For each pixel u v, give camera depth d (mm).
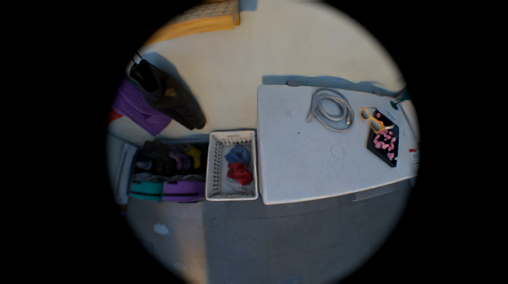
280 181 370
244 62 486
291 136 427
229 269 869
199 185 895
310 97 501
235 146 1231
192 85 573
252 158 1203
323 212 1091
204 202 1081
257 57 467
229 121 953
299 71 543
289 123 446
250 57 465
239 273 860
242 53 444
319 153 409
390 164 390
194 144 1287
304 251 953
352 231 1017
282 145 413
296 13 302
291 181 371
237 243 965
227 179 1117
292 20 326
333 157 406
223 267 872
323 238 998
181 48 380
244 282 828
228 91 648
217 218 1036
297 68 526
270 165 387
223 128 1055
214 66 488
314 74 558
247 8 286
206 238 961
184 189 757
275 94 495
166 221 980
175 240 923
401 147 439
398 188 1184
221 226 1012
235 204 1093
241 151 1195
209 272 842
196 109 697
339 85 623
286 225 1042
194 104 663
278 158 396
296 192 360
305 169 387
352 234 1005
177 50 384
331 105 492
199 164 1179
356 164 400
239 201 1105
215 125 994
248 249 950
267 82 607
